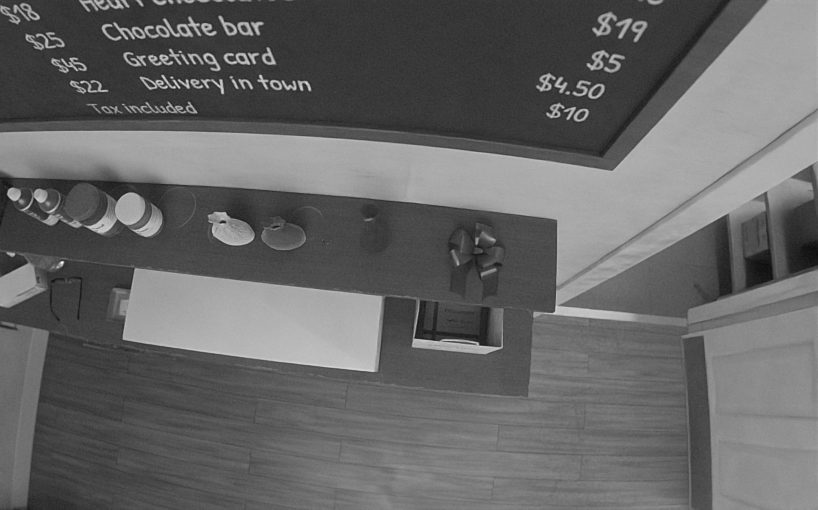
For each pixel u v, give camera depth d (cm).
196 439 212.2
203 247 93.4
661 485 207.0
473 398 218.1
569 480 208.6
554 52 45.4
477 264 90.6
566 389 218.9
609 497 206.2
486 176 80.1
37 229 94.4
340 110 61.9
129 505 203.3
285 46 49.0
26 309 136.0
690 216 79.8
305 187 93.5
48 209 82.4
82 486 204.6
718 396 189.8
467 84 53.3
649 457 210.5
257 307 109.3
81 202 81.5
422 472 210.0
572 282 139.6
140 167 89.0
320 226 94.4
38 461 206.6
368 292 91.4
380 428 214.8
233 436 213.0
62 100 60.8
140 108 63.4
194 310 109.0
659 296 229.7
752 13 32.7
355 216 94.9
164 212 95.2
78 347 221.8
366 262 92.7
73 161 87.2
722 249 236.1
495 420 215.7
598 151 63.9
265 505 205.5
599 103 52.7
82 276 138.9
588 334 225.2
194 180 94.3
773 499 145.4
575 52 44.7
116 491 204.7
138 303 109.3
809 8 32.0
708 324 207.1
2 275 138.8
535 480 208.8
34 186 97.1
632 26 39.4
